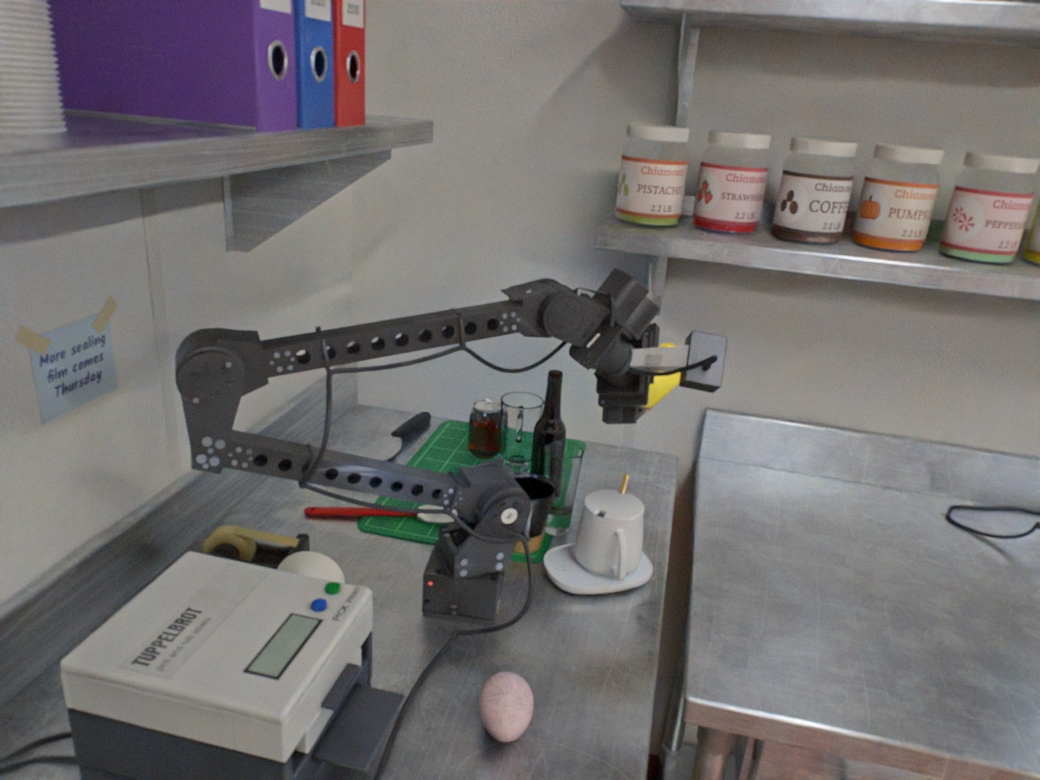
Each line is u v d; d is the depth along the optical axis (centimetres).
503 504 97.7
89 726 71.9
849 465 148.2
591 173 143.2
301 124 78.4
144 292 99.9
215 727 68.1
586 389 157.7
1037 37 106.9
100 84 72.9
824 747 90.5
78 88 73.6
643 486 141.2
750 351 147.7
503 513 98.4
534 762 82.0
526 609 95.0
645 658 98.3
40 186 47.6
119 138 57.3
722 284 144.7
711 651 100.5
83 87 73.4
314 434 148.5
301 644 74.1
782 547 125.2
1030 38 108.8
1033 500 142.7
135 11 69.8
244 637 74.6
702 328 148.3
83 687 70.2
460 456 146.5
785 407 149.8
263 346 82.8
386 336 86.6
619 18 133.5
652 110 137.3
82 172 50.7
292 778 69.7
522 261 151.7
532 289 93.1
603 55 136.1
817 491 144.3
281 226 114.5
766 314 144.7
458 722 86.3
